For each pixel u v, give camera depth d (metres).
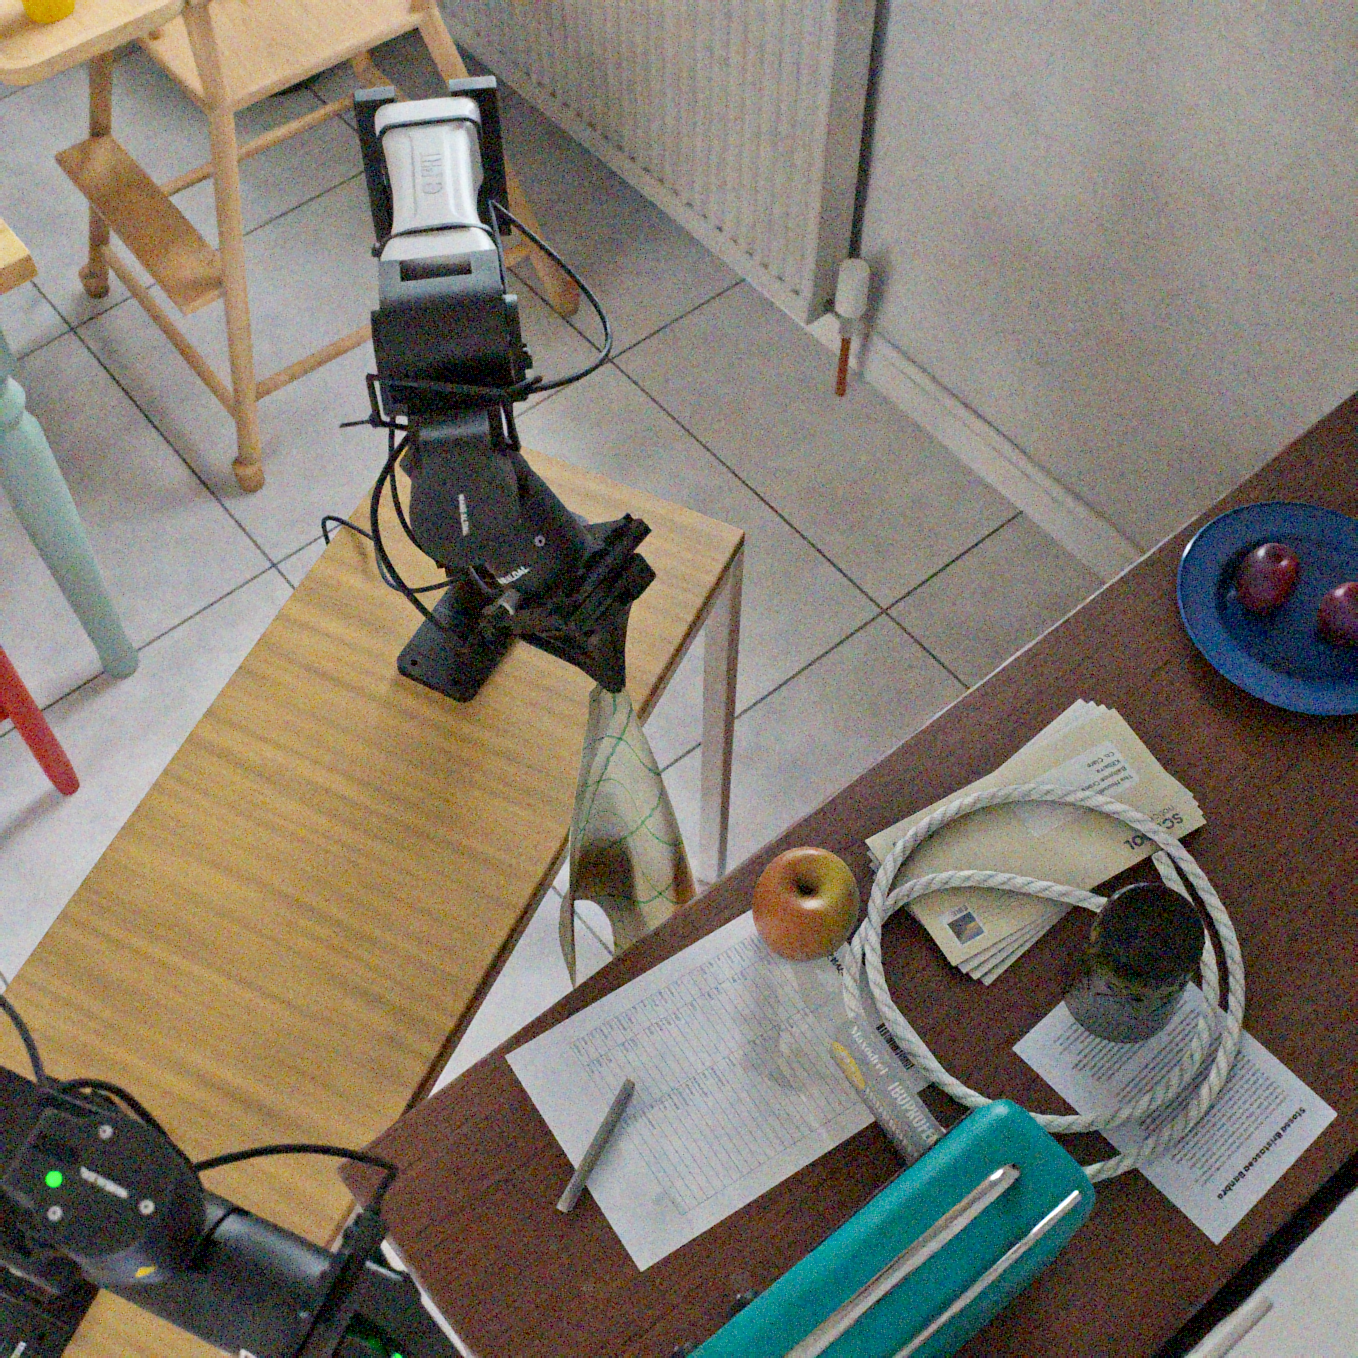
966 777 1.236
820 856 1.131
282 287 2.669
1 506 2.442
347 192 2.784
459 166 1.000
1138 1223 1.064
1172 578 1.329
